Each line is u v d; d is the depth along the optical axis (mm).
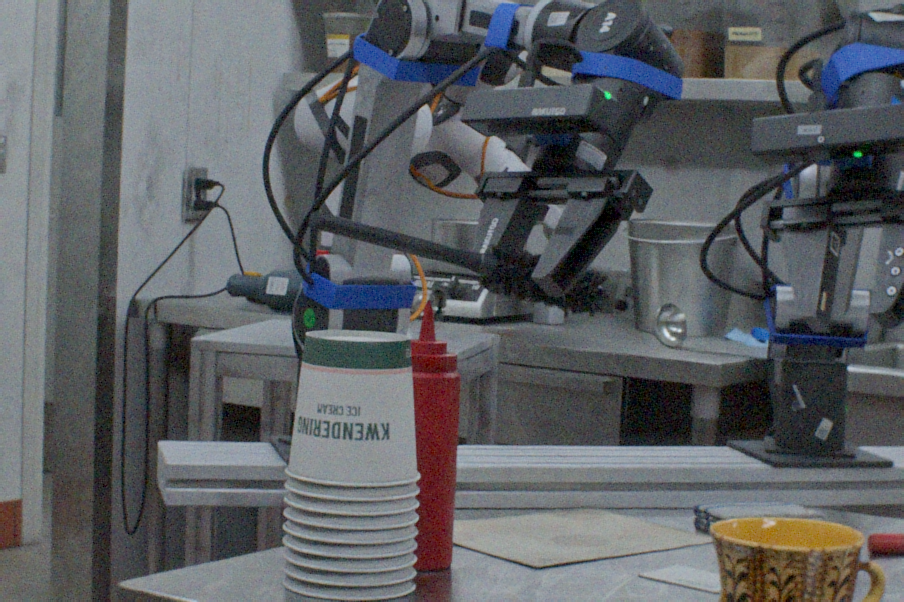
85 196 3840
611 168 1372
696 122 3966
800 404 1800
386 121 1653
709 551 1548
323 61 4390
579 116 1298
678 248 3558
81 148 3843
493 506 1701
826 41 3787
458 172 3368
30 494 5578
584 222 1316
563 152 1354
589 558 1492
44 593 4982
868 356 3467
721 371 3100
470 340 2899
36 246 5526
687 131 3979
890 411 3141
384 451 1322
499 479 1700
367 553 1321
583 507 1716
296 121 2893
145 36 3885
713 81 3598
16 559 5374
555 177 1367
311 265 1669
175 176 3999
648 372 3176
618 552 1524
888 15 1323
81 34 3835
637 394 3267
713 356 3214
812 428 1797
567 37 1439
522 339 3372
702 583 1412
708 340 3517
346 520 1317
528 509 1708
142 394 3964
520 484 1713
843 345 1790
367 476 1317
